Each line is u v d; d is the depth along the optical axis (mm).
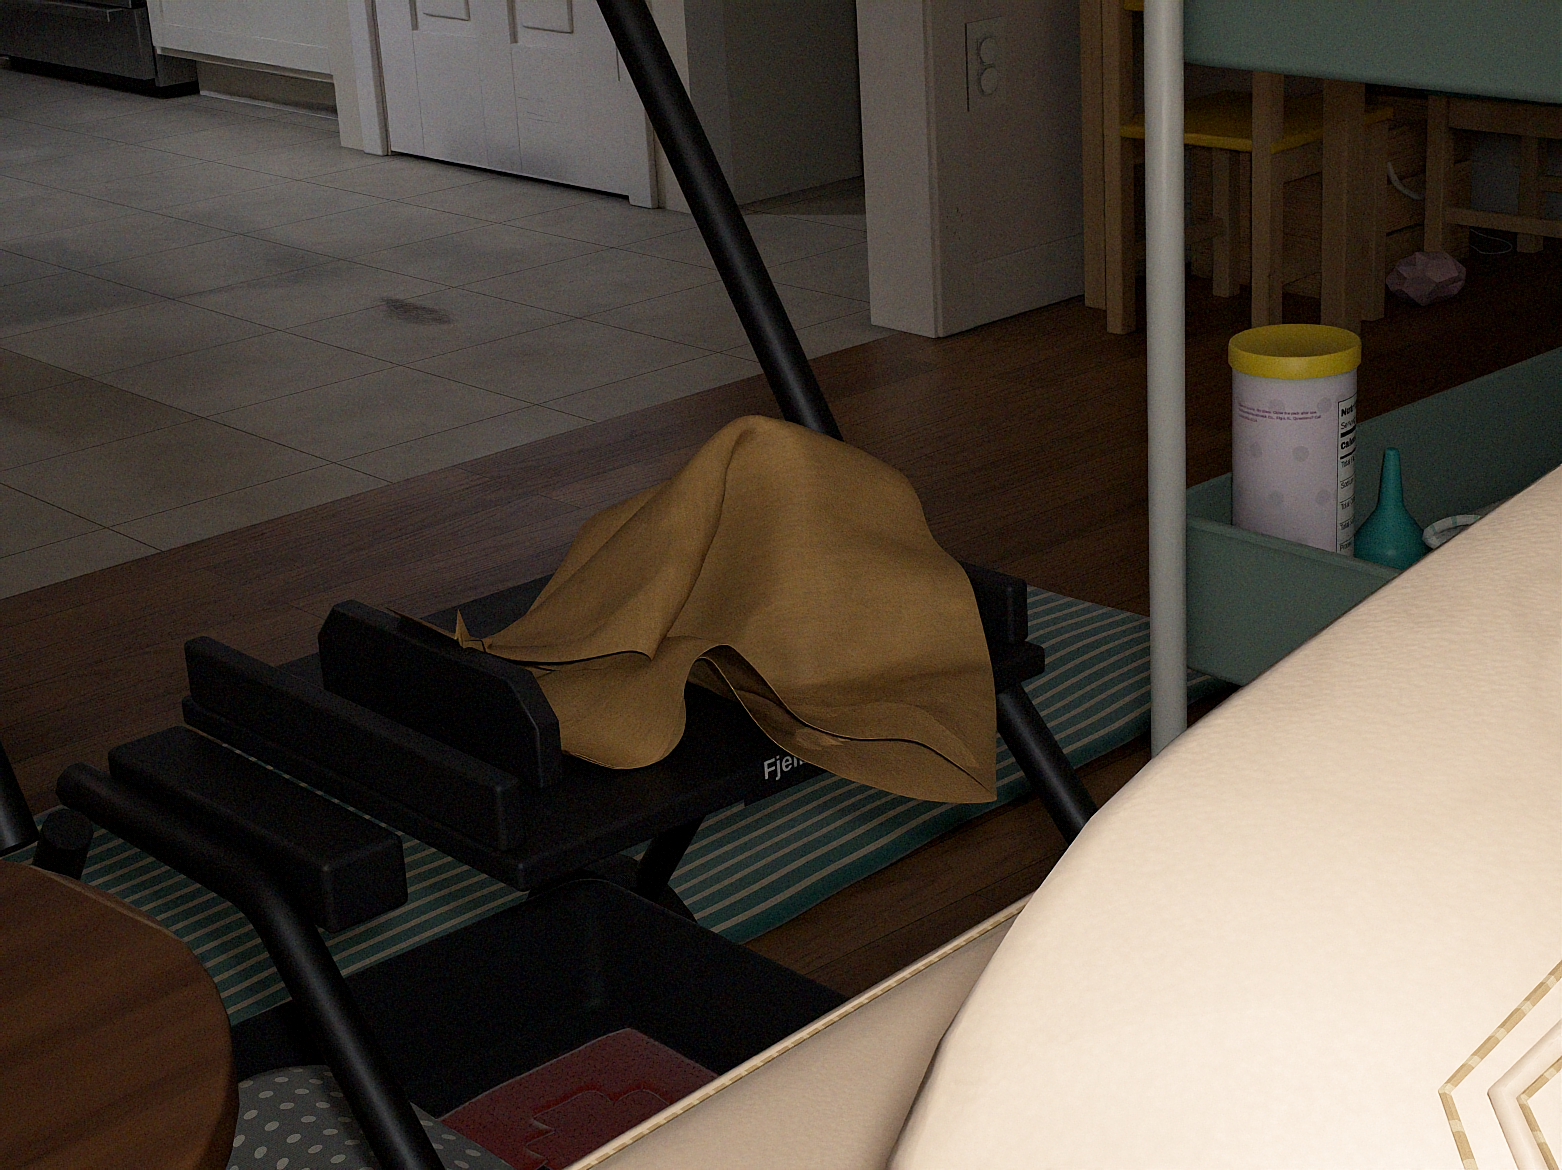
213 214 4685
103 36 5864
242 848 1140
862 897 2117
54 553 3019
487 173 4885
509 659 1151
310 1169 1332
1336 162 3374
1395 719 355
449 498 3122
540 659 1147
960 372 3491
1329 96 3355
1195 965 326
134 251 4445
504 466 3226
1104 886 345
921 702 1157
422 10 4898
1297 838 336
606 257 4213
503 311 3930
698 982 1579
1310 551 1324
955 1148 332
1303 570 1335
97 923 849
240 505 3143
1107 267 3596
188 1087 751
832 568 1225
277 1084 1413
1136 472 3066
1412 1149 299
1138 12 3781
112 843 2264
